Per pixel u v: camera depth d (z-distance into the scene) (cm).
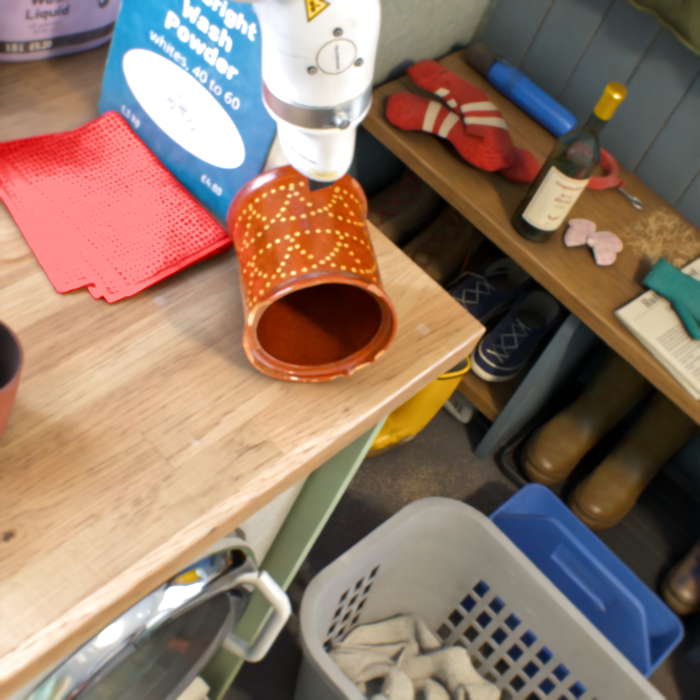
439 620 194.3
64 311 98.6
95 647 108.7
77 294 100.2
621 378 220.3
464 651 188.0
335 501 139.4
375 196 236.3
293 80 80.0
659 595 221.4
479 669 192.1
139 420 94.3
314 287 107.9
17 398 91.8
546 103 219.2
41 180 105.5
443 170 203.9
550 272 196.3
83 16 116.1
